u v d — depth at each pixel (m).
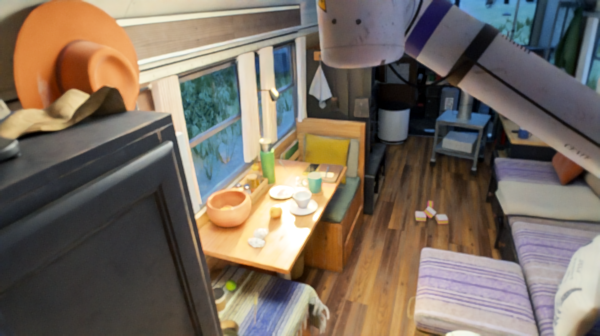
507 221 2.180
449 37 0.440
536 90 0.423
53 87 0.836
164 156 0.551
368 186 2.810
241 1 1.645
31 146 0.467
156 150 0.542
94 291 0.464
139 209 0.525
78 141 0.475
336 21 0.361
